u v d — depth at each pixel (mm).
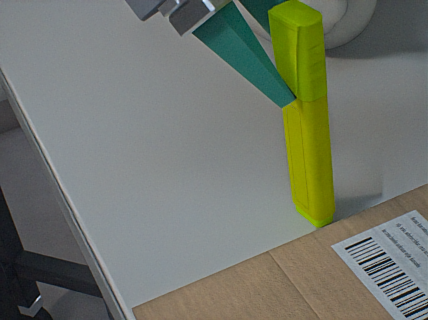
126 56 619
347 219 441
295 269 417
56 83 602
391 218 437
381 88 540
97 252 455
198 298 411
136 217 473
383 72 555
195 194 482
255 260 426
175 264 439
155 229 463
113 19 669
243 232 451
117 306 422
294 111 408
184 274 432
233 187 482
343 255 421
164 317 404
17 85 607
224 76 578
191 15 379
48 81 606
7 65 633
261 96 552
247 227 454
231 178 489
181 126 538
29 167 2094
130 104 567
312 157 415
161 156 515
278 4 403
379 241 425
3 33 676
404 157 482
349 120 518
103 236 464
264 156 501
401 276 404
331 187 431
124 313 419
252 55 384
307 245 430
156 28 647
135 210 478
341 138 505
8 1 722
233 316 399
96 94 583
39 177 2055
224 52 391
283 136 514
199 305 407
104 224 472
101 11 683
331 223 447
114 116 558
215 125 533
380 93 536
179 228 461
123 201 486
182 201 479
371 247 422
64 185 506
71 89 593
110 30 655
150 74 594
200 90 568
